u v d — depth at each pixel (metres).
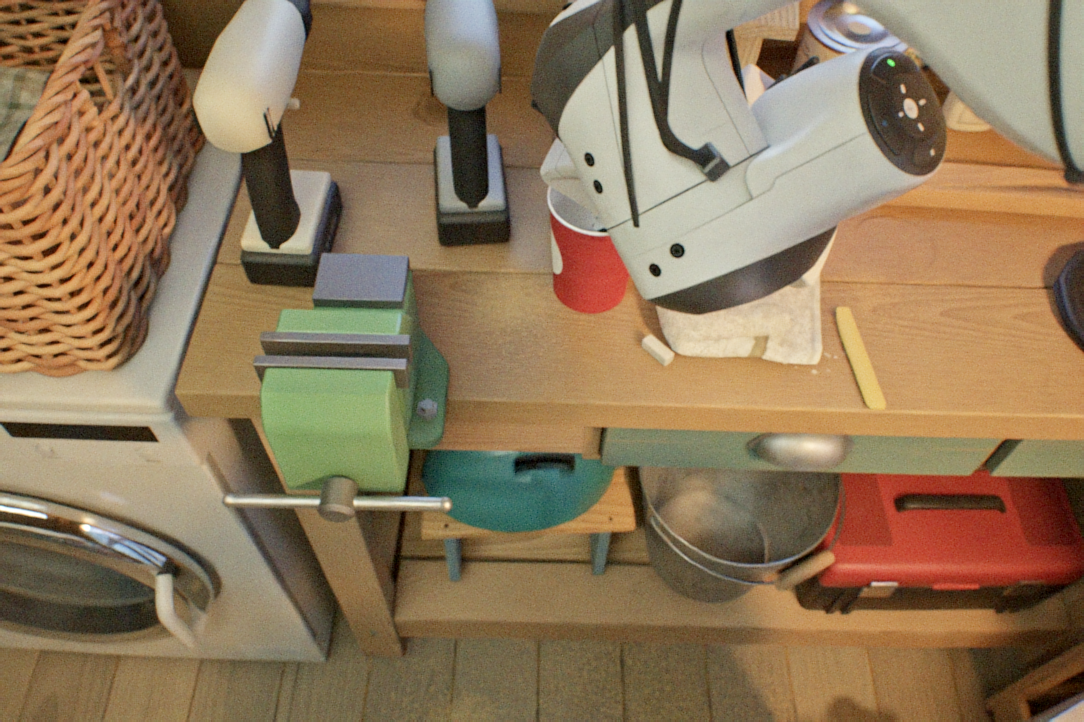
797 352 0.761
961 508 1.259
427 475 1.203
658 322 0.789
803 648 1.512
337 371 0.563
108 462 0.869
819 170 0.423
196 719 1.410
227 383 0.735
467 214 0.808
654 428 0.768
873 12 0.310
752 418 0.751
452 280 0.812
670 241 0.432
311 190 0.799
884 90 0.420
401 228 0.850
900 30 0.303
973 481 1.303
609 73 0.416
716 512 1.451
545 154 0.921
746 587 1.274
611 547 1.412
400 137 0.930
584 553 1.404
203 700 1.428
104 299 0.748
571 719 1.431
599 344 0.772
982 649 1.518
